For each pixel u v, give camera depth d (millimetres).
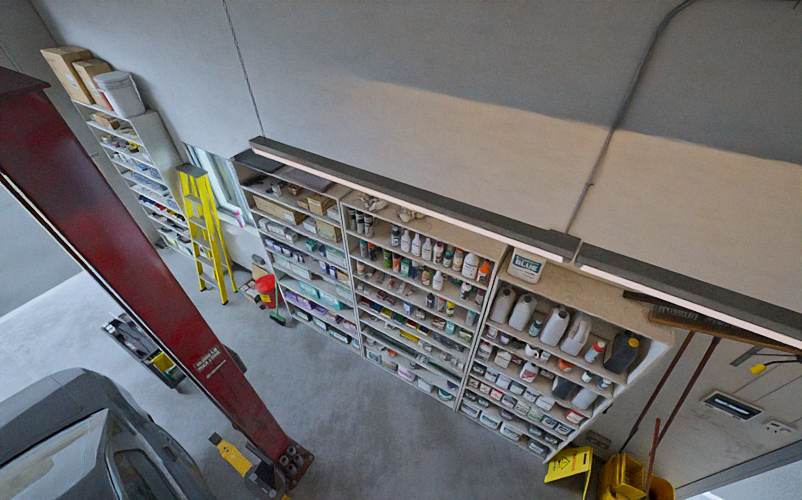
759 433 2146
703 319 1721
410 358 3397
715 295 737
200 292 4845
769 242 1505
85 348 4170
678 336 2024
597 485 3165
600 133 1587
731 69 1243
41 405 2643
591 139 1622
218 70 2703
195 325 1578
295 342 4258
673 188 1569
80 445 2511
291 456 2865
